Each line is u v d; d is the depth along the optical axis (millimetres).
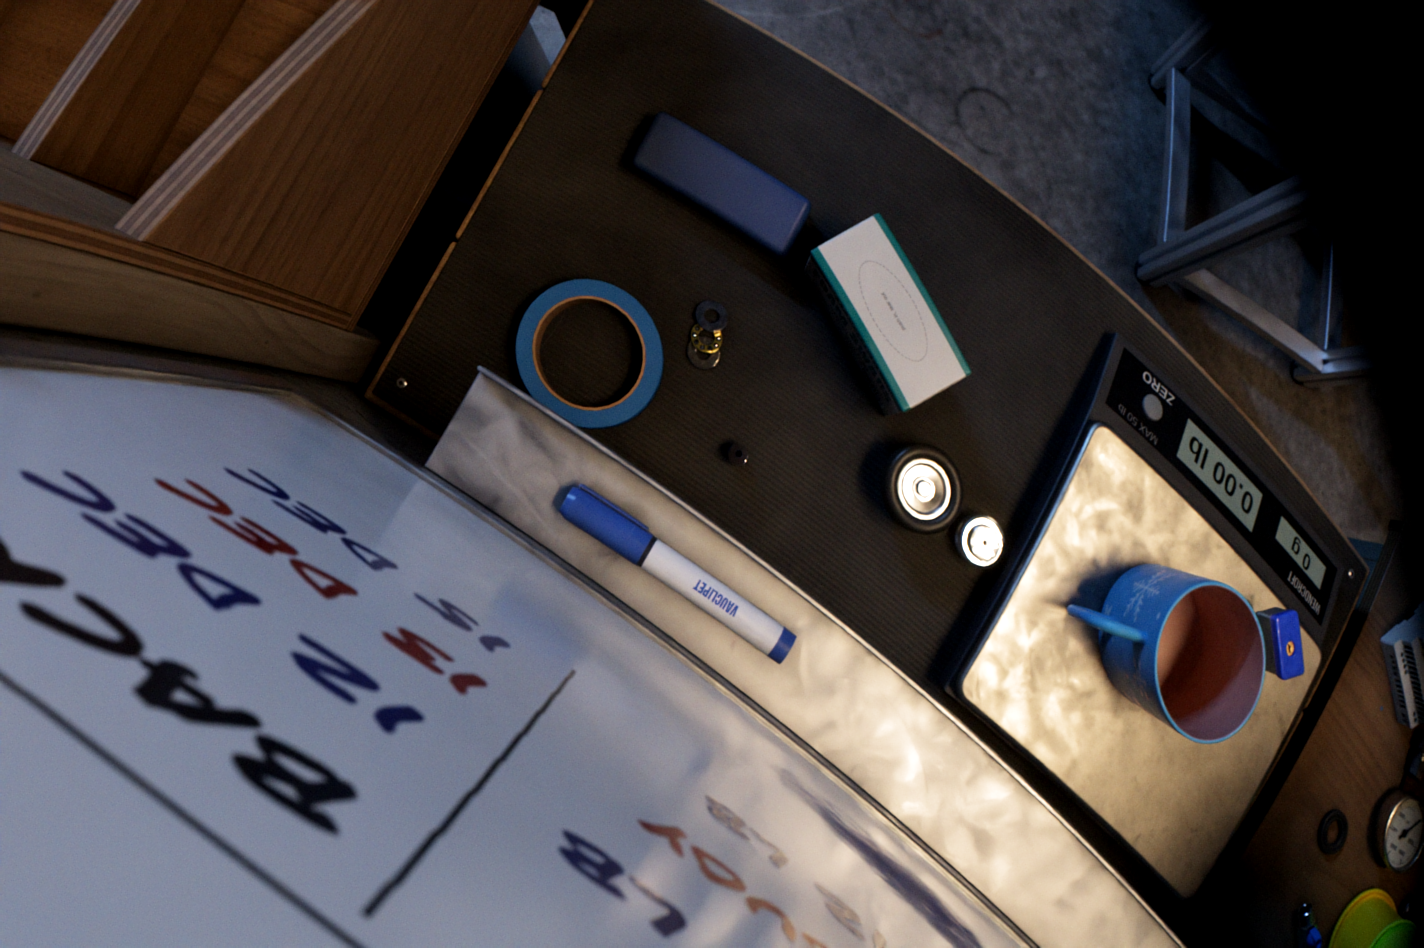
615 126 710
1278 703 507
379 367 837
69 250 471
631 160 711
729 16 645
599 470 560
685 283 717
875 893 381
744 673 546
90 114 724
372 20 531
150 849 173
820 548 714
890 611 697
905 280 575
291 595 309
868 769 523
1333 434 982
